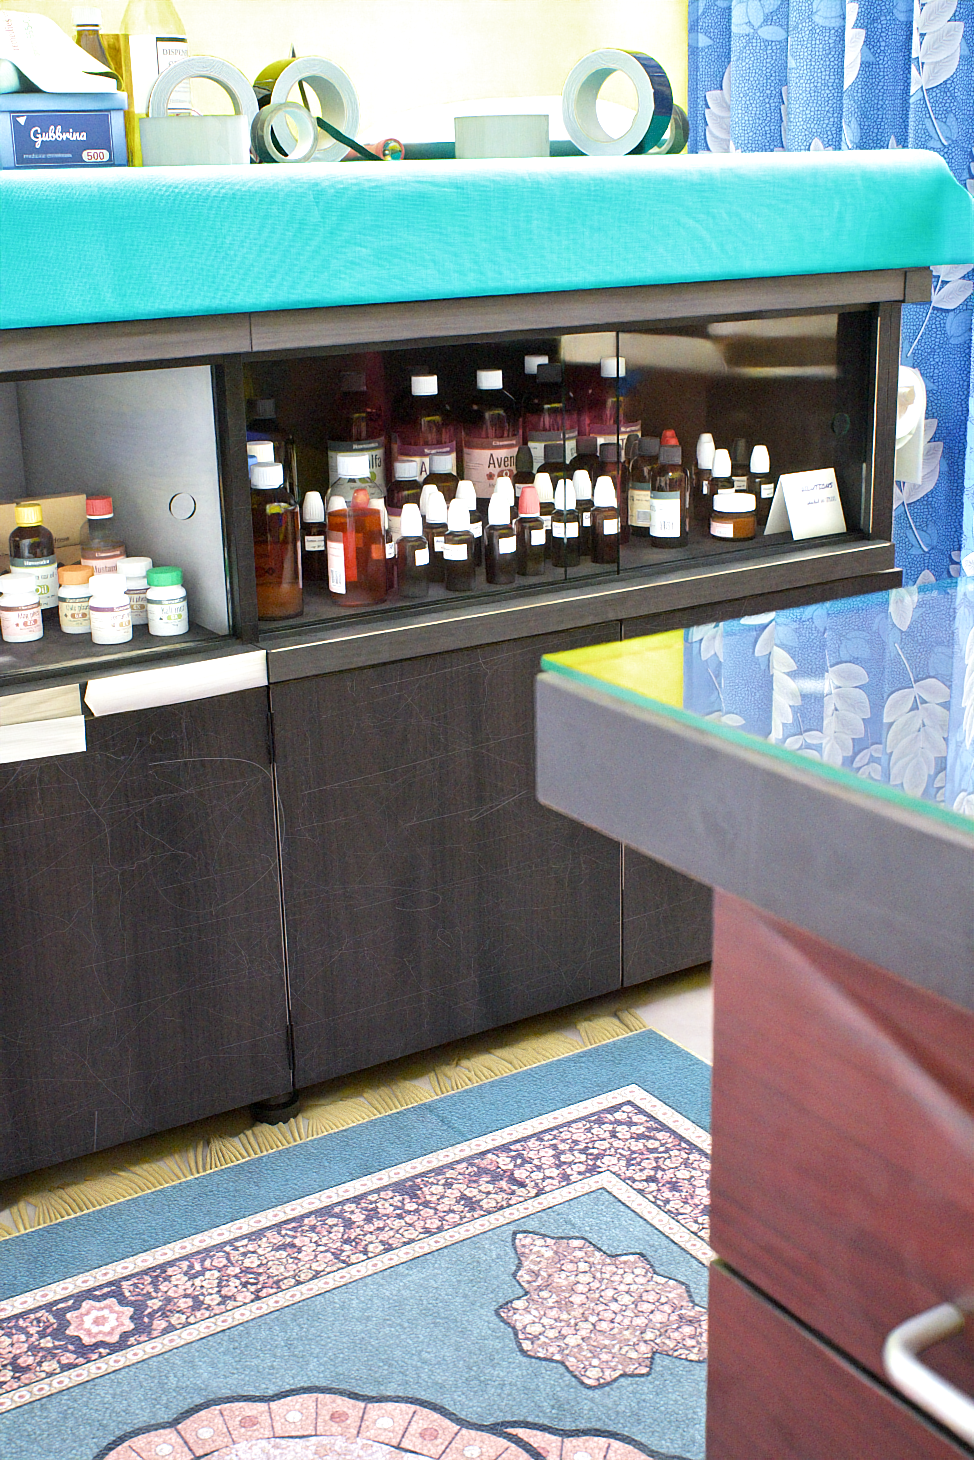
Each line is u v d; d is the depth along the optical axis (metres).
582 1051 1.966
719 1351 0.662
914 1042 0.541
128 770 1.625
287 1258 1.603
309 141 1.826
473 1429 1.379
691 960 2.060
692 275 1.799
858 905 0.533
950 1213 0.541
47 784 1.586
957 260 1.957
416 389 2.223
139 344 1.523
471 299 1.685
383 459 2.306
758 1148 0.618
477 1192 1.700
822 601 2.034
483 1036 2.018
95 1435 1.382
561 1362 1.454
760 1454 0.651
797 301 1.896
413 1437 1.372
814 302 1.908
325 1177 1.732
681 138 2.073
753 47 2.423
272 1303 1.540
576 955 1.965
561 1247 1.610
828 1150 0.586
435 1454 1.353
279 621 1.777
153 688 1.617
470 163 1.644
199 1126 1.842
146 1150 1.799
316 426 2.357
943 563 2.360
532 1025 2.041
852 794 0.531
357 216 1.587
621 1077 1.908
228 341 1.565
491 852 1.868
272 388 2.311
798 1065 0.591
